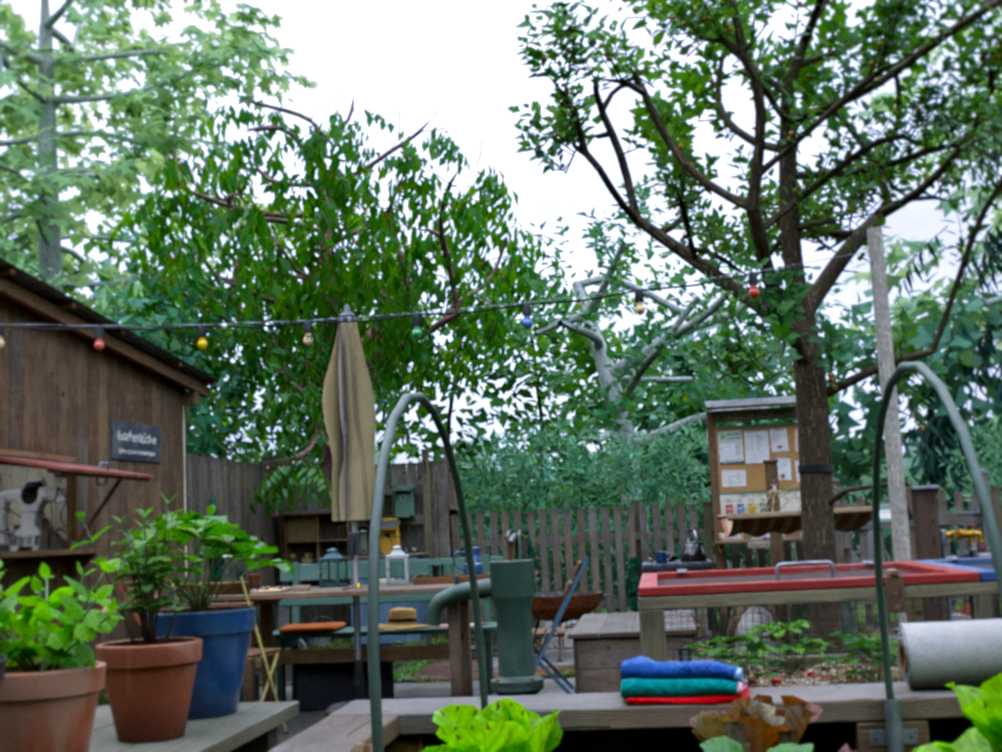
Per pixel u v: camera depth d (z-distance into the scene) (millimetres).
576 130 6776
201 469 9407
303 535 11019
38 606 1246
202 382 9316
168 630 1482
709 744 1132
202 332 5401
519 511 10984
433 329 11453
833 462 18232
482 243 10728
